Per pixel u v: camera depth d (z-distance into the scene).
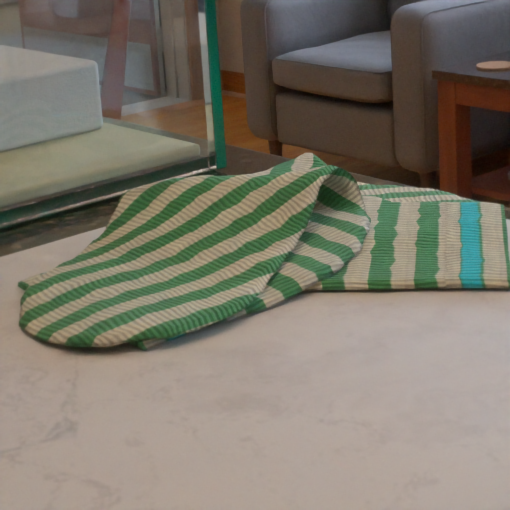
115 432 0.322
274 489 0.290
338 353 0.363
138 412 0.332
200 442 0.314
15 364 0.368
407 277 0.411
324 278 0.413
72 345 0.372
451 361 0.353
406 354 0.360
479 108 3.489
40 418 0.332
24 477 0.302
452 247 0.435
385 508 0.279
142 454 0.310
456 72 3.175
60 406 0.339
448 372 0.346
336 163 4.097
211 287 0.403
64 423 0.329
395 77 3.386
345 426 0.318
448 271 0.414
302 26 3.845
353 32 3.999
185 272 0.416
